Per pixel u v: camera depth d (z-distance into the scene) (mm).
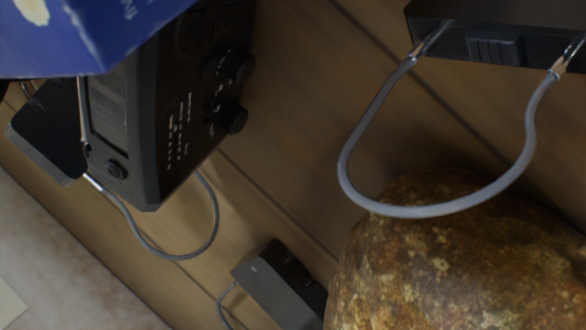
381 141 340
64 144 388
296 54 337
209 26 301
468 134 310
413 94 314
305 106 354
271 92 361
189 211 465
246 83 367
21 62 182
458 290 280
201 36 299
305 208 399
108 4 166
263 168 399
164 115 311
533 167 302
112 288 573
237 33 325
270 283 433
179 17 280
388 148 340
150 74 289
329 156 365
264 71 355
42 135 384
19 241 563
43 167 391
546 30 215
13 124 378
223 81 338
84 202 536
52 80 393
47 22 166
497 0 232
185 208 465
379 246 299
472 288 279
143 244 399
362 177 361
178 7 178
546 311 270
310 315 430
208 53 313
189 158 352
